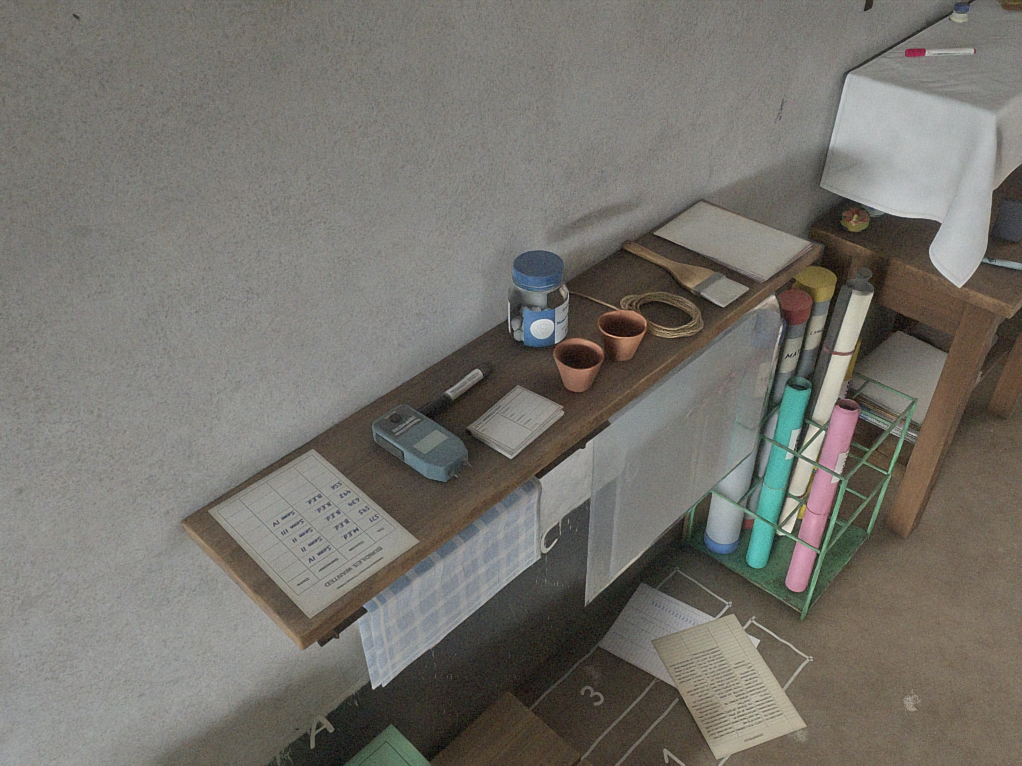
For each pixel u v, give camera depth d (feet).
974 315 6.146
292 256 3.341
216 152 2.929
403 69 3.323
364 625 3.565
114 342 2.971
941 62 6.003
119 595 3.472
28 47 2.397
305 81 3.049
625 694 6.482
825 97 5.897
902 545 7.443
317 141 3.192
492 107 3.742
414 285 3.884
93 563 3.314
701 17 4.514
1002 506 7.737
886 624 6.877
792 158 5.949
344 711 5.018
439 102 3.521
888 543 7.462
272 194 3.156
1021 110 5.628
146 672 3.765
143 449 3.247
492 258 4.181
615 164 4.548
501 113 3.796
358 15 3.082
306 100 3.085
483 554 3.820
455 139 3.671
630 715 6.359
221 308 3.216
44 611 3.252
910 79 5.809
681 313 4.466
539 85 3.886
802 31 5.299
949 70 5.901
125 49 2.579
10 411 2.818
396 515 3.513
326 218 3.376
